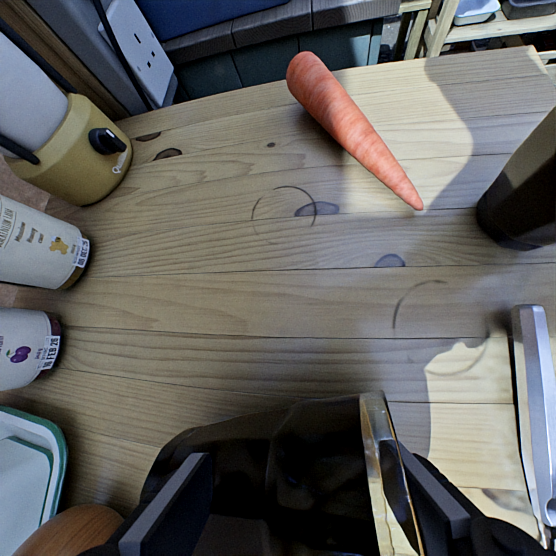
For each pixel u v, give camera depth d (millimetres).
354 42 275
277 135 192
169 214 192
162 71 255
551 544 88
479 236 138
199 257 174
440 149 159
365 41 273
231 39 266
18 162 162
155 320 168
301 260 157
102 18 173
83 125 171
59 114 162
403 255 145
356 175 167
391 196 157
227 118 211
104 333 174
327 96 150
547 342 100
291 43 278
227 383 145
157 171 211
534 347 102
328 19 245
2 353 137
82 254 186
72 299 191
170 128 225
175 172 205
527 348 104
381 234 151
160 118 234
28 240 147
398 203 155
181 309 166
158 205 198
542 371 98
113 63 202
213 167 197
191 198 192
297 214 167
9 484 125
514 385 114
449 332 128
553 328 117
